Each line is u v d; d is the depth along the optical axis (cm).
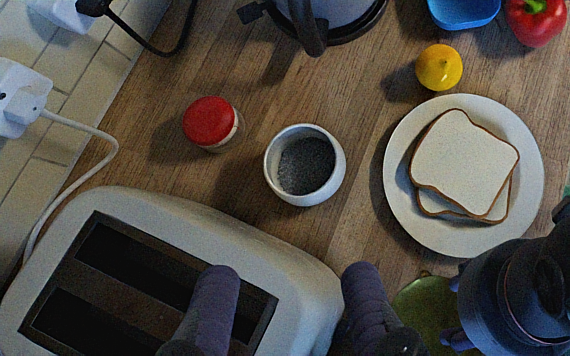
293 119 69.7
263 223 64.7
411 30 74.9
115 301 44.0
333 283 55.2
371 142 68.7
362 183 66.7
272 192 66.1
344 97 70.9
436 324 55.5
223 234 46.8
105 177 66.4
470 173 63.9
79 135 66.5
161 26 74.4
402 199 64.5
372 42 74.1
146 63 72.2
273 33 74.3
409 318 55.5
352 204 65.7
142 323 43.4
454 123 66.6
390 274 62.8
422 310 55.9
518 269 33.1
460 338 43.4
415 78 72.2
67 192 65.0
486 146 65.3
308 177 64.8
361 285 17.4
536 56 73.8
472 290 39.2
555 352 36.6
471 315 39.2
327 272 56.9
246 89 71.1
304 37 59.3
